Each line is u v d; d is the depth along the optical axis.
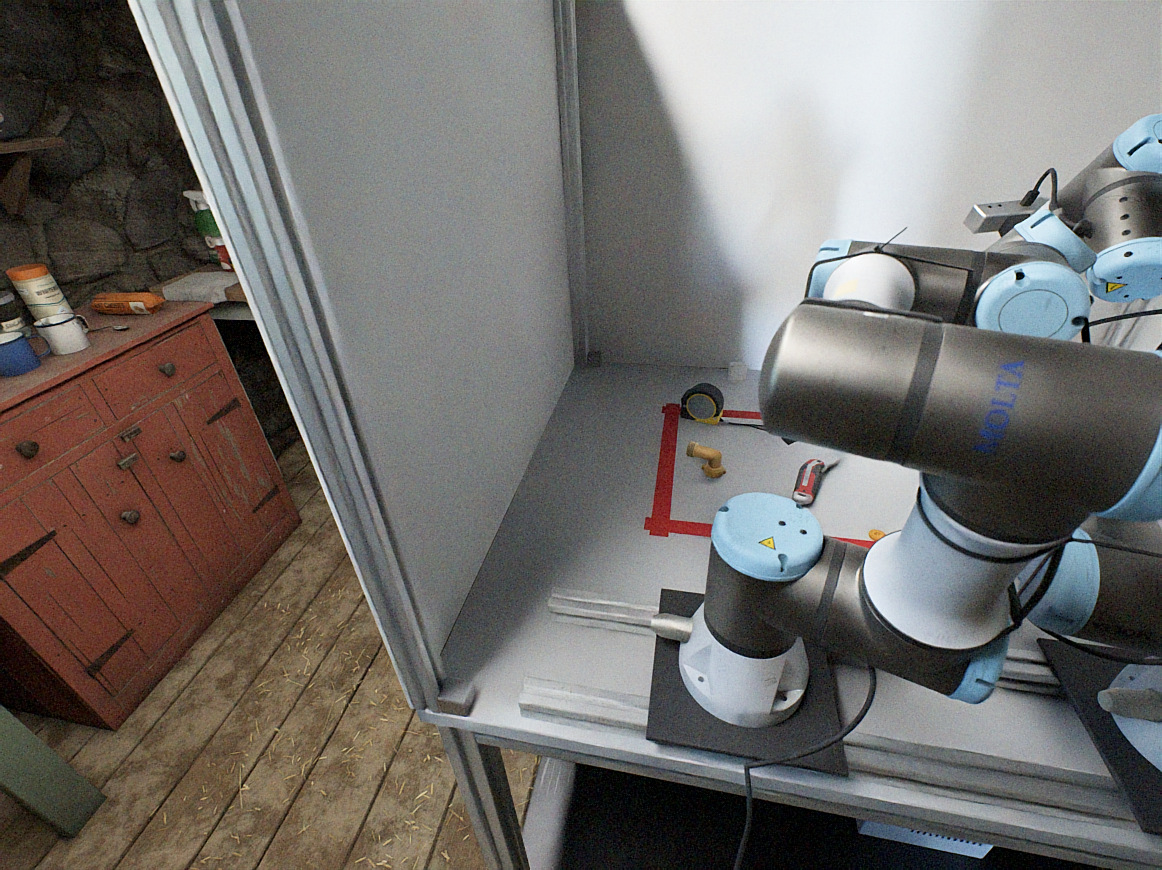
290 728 1.480
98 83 1.743
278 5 0.334
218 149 0.288
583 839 1.036
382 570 0.459
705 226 1.054
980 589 0.322
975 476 0.254
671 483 0.883
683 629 0.553
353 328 0.432
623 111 0.975
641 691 0.592
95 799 1.323
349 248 0.419
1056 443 0.227
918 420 0.250
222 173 0.292
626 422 1.042
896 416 0.254
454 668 0.625
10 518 1.223
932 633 0.362
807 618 0.431
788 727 0.517
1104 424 0.219
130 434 1.457
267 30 0.327
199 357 1.665
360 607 1.811
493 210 0.700
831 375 0.264
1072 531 0.270
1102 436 0.219
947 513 0.289
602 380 1.188
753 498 0.486
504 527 0.816
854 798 0.505
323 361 0.354
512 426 0.842
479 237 0.663
